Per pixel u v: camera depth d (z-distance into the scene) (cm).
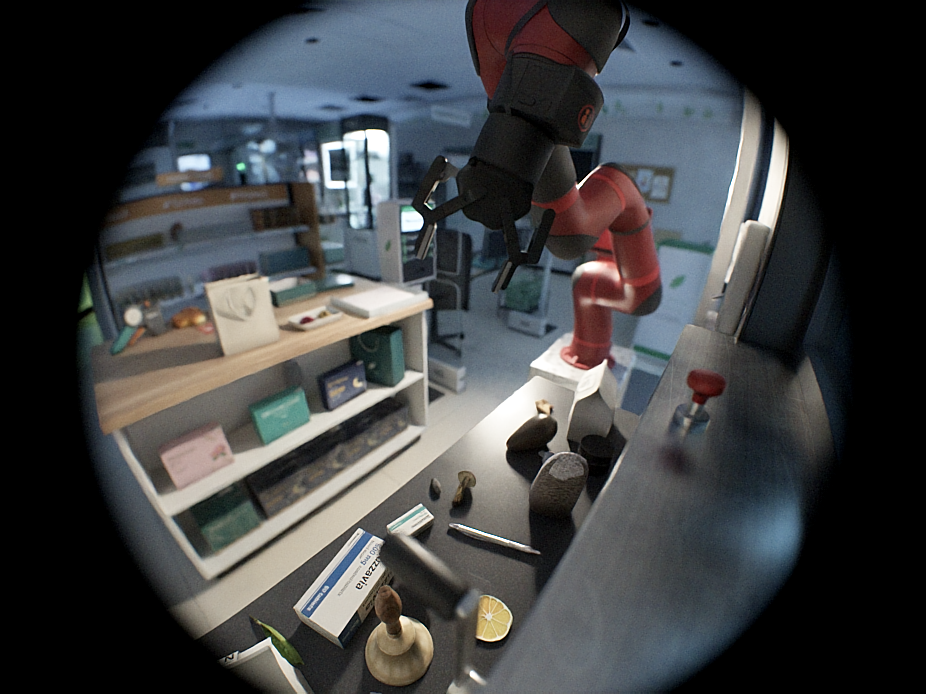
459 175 33.6
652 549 17.8
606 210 64.1
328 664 35.0
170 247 203.8
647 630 14.0
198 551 121.8
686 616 14.4
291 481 142.5
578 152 514.3
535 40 26.9
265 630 37.3
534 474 63.6
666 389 32.7
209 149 699.9
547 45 26.6
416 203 34.3
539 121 29.5
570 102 26.9
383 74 452.1
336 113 738.6
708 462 23.8
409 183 737.8
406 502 57.1
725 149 397.1
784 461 23.6
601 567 17.0
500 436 72.8
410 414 205.1
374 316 142.3
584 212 61.4
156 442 110.9
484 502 57.7
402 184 773.5
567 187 54.2
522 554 49.4
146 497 151.1
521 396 86.5
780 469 22.8
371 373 169.3
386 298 157.8
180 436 106.3
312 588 39.6
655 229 492.0
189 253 234.7
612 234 78.6
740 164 67.0
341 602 38.4
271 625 38.1
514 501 58.1
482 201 34.4
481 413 229.1
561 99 26.8
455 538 51.5
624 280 88.1
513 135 29.9
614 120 469.3
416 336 175.0
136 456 95.5
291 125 842.4
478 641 38.6
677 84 390.4
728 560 16.8
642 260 79.8
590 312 115.4
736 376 35.4
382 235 182.6
